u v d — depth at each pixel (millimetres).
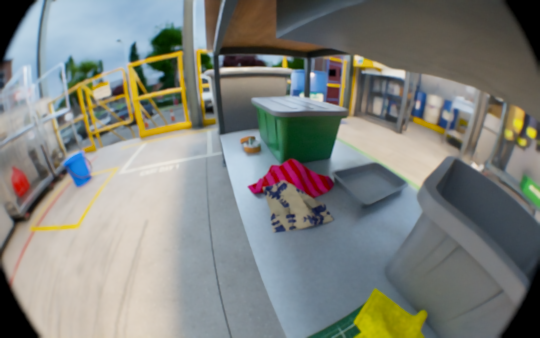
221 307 381
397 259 229
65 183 838
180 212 751
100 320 183
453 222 112
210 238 629
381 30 172
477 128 1787
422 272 164
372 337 140
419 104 3058
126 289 345
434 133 2469
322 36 280
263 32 568
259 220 435
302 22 220
